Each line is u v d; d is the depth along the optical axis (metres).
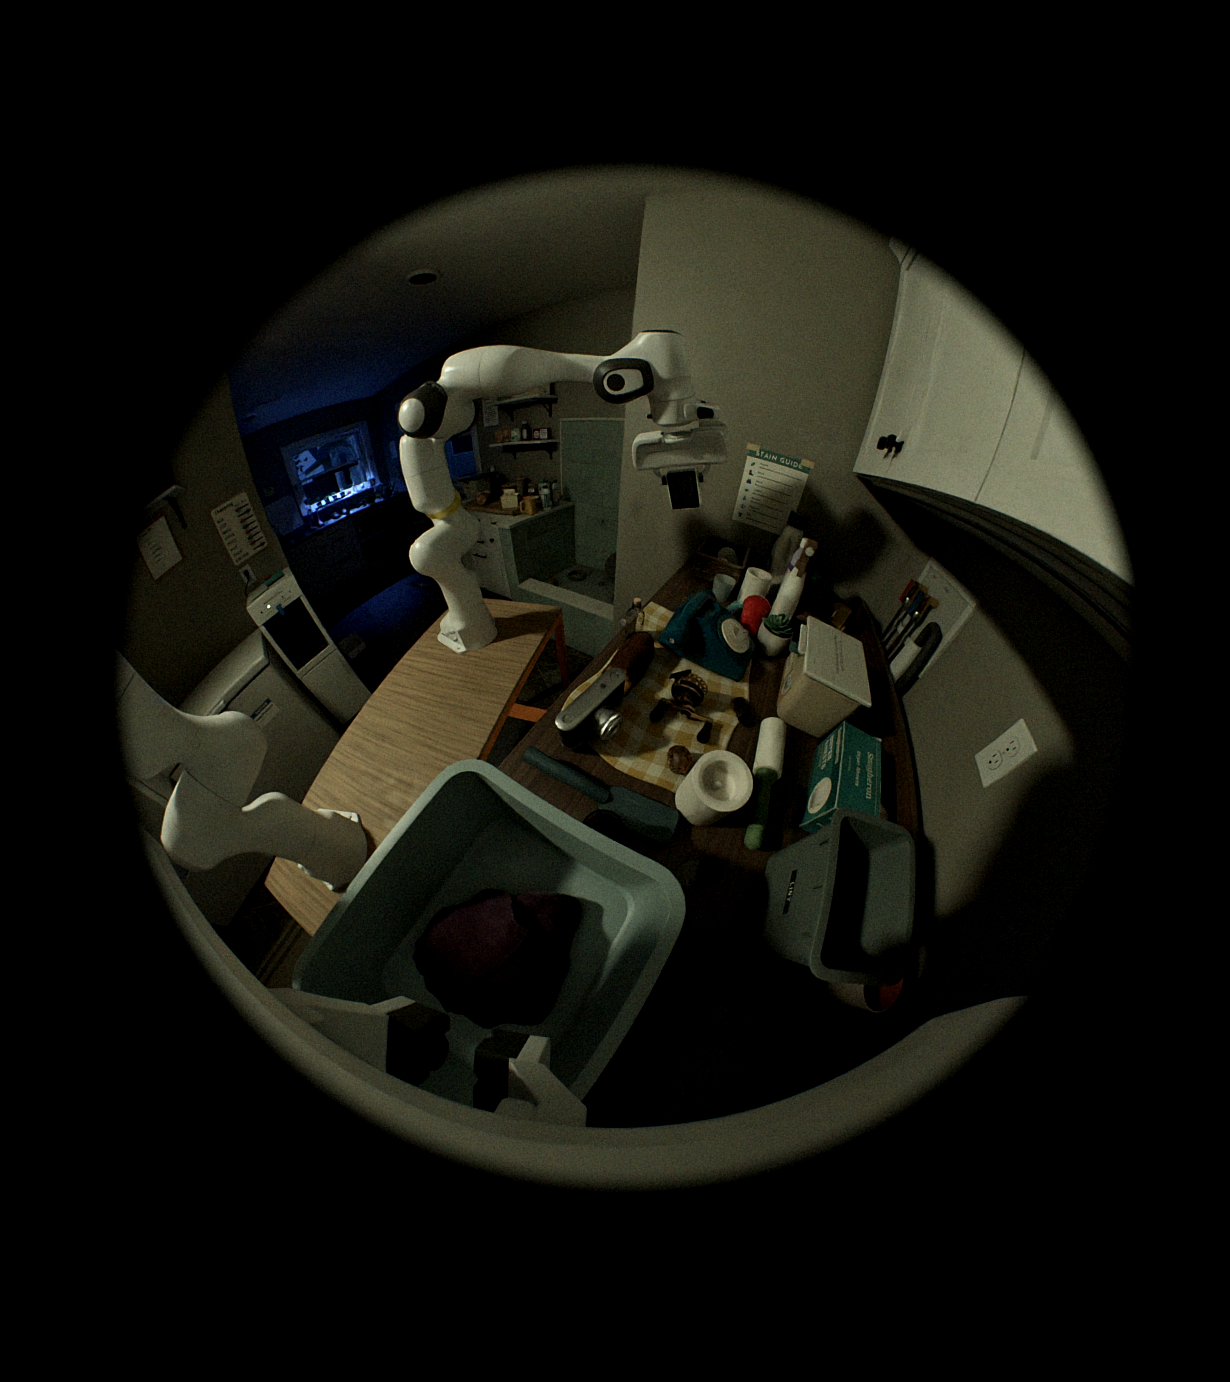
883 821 0.209
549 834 0.287
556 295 0.785
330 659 1.157
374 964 0.158
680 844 0.349
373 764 0.519
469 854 0.305
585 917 0.273
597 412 1.423
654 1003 0.187
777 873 0.281
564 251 0.391
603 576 2.248
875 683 0.594
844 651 0.452
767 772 0.388
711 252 0.255
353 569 2.587
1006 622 0.244
